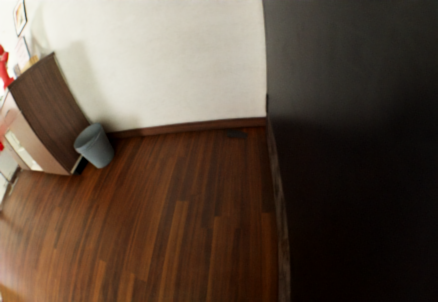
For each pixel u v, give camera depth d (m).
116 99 0.940
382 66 0.070
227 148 0.946
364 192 0.109
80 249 0.591
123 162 1.004
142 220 0.707
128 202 0.786
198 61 0.761
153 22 0.600
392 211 0.069
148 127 1.102
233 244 0.591
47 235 0.629
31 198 0.889
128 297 0.444
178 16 0.586
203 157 0.927
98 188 0.879
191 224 0.673
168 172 0.890
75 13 0.458
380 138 0.088
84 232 0.666
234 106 0.950
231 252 0.569
